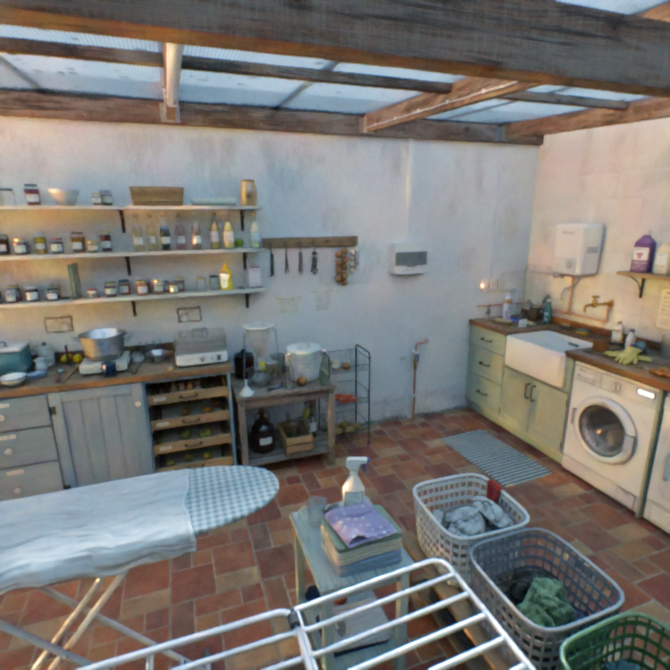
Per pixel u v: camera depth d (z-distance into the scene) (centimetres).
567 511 283.3
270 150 319.3
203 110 294.7
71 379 268.5
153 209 287.7
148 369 285.2
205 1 77.3
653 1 129.1
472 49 95.6
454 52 94.5
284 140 320.8
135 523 137.1
